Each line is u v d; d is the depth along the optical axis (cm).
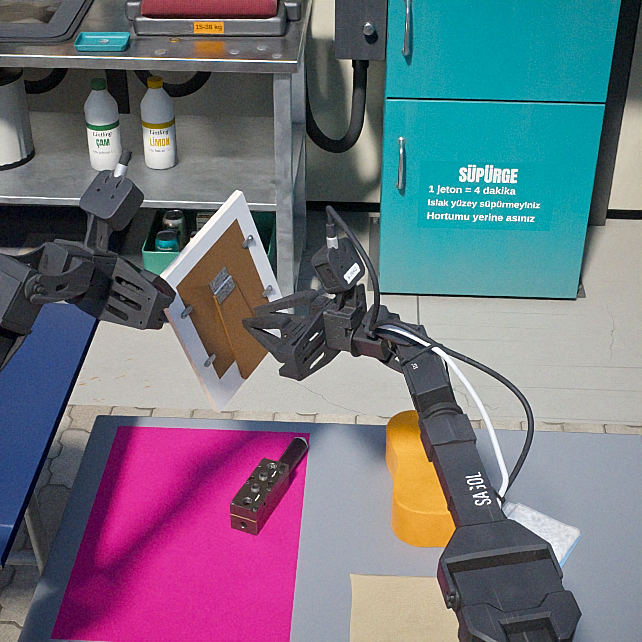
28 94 344.2
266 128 317.9
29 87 331.3
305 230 339.9
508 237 310.1
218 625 142.9
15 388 151.5
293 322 124.1
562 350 301.3
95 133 288.6
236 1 264.9
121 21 278.5
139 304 114.3
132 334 307.0
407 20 273.9
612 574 150.4
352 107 314.6
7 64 260.6
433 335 307.0
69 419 276.3
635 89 332.9
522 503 161.7
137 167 297.0
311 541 155.3
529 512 159.0
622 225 358.7
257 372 292.7
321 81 336.8
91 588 148.0
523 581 96.8
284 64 257.0
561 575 97.9
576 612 93.8
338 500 162.1
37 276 102.8
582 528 157.6
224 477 166.1
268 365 295.3
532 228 308.1
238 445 172.2
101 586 148.3
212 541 155.2
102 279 111.4
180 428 175.5
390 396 284.4
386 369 294.0
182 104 343.3
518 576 97.2
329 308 121.8
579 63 282.0
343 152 349.1
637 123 338.7
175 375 291.5
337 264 117.5
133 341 304.2
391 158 299.0
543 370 293.8
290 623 143.2
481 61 283.1
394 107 291.1
